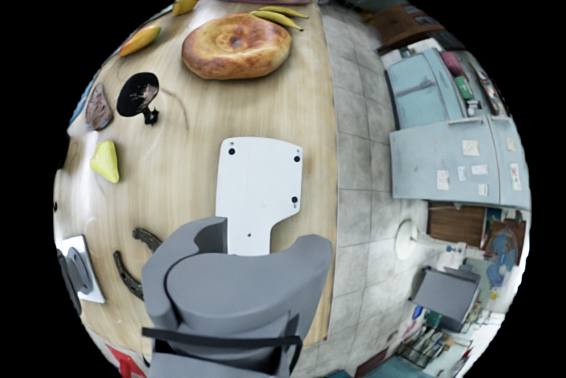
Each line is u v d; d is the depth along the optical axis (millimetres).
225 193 247
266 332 64
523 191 277
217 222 136
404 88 1246
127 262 225
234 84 277
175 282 64
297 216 341
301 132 333
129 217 227
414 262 1759
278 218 278
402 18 782
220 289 67
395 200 1525
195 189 272
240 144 250
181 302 55
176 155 254
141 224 237
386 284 1578
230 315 56
